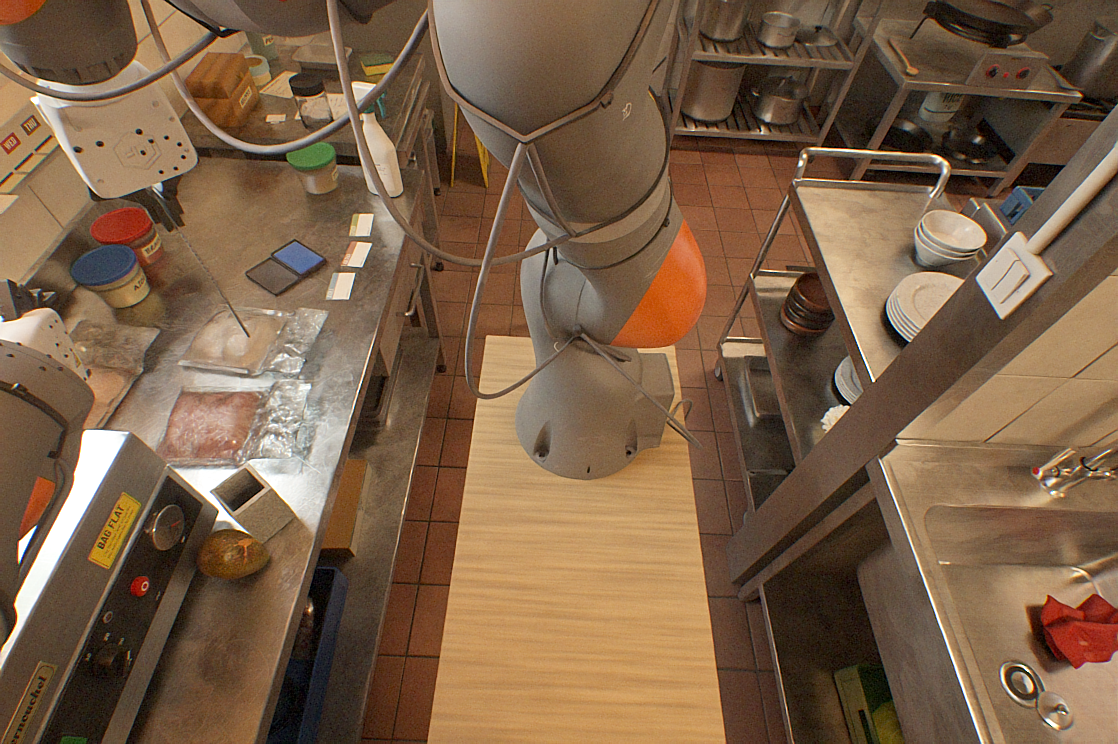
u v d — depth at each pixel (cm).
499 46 25.2
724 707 151.0
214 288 119.4
